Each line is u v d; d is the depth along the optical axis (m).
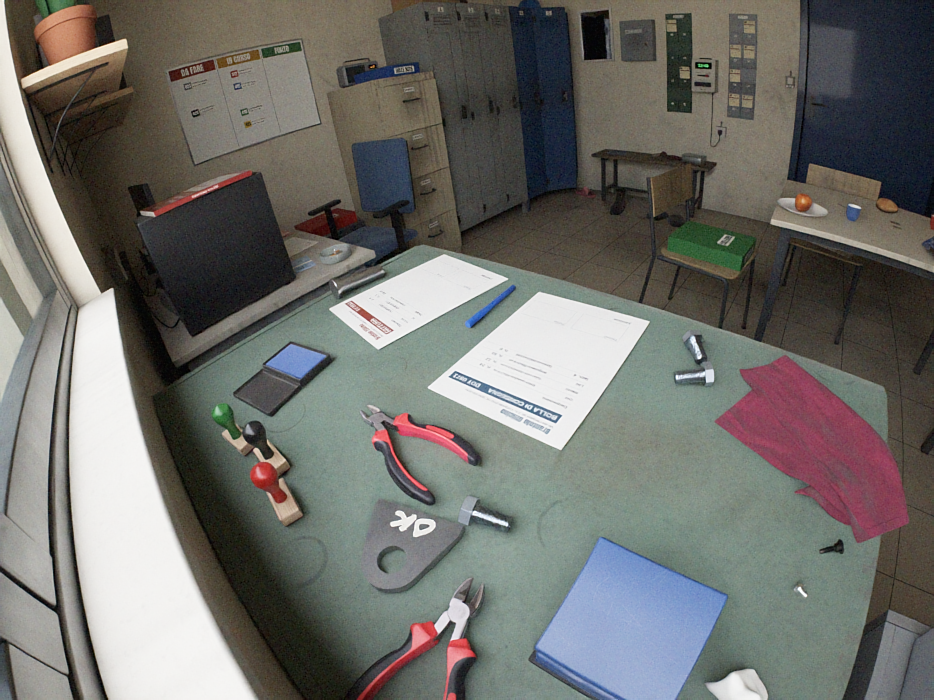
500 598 0.330
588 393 0.522
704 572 0.312
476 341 0.657
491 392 0.550
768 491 0.360
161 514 0.234
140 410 0.357
